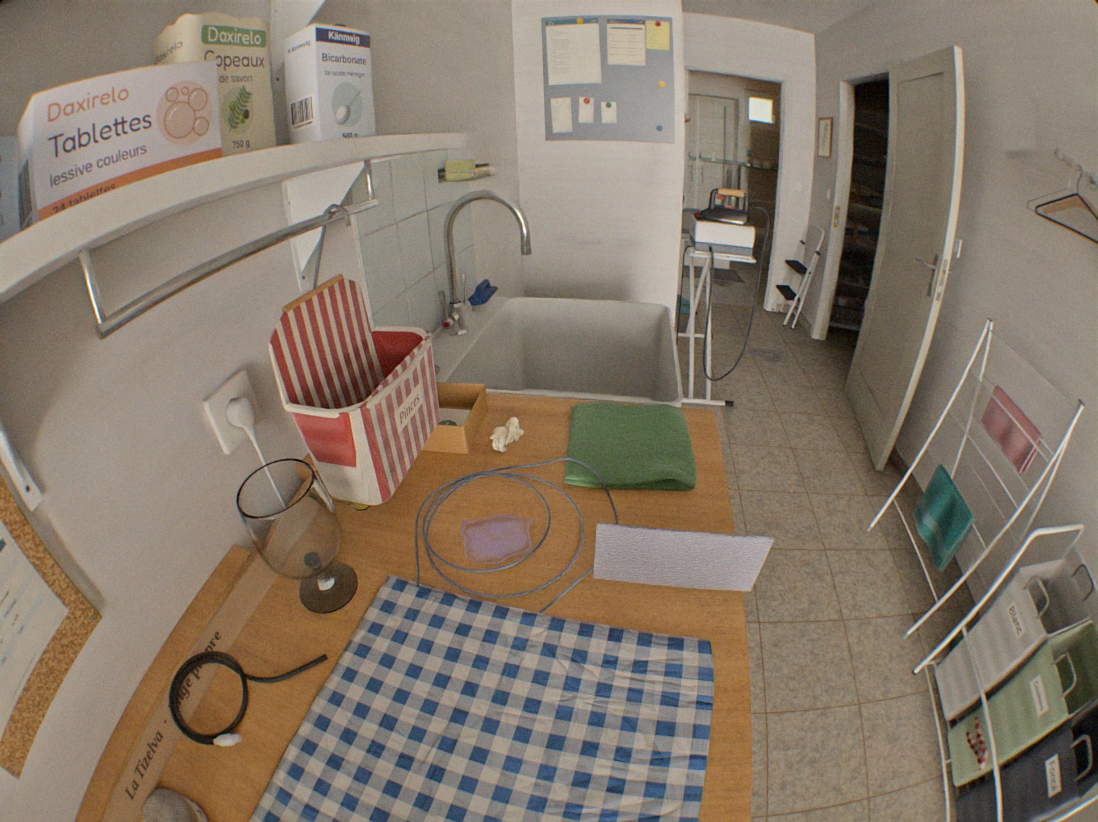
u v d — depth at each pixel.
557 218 1.812
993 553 1.017
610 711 0.340
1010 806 0.277
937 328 1.529
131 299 0.321
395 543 0.518
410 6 0.696
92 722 0.204
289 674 0.352
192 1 0.234
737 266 4.935
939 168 1.174
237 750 0.272
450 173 1.000
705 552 0.417
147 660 0.320
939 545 1.094
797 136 2.809
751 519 1.694
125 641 0.294
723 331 3.269
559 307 1.352
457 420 0.729
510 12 1.310
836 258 2.791
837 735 0.899
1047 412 0.805
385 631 0.409
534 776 0.290
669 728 0.319
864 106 2.238
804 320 3.362
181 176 0.172
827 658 1.131
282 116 0.481
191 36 0.199
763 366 2.788
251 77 0.296
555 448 0.669
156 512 0.373
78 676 0.210
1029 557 0.807
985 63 0.700
